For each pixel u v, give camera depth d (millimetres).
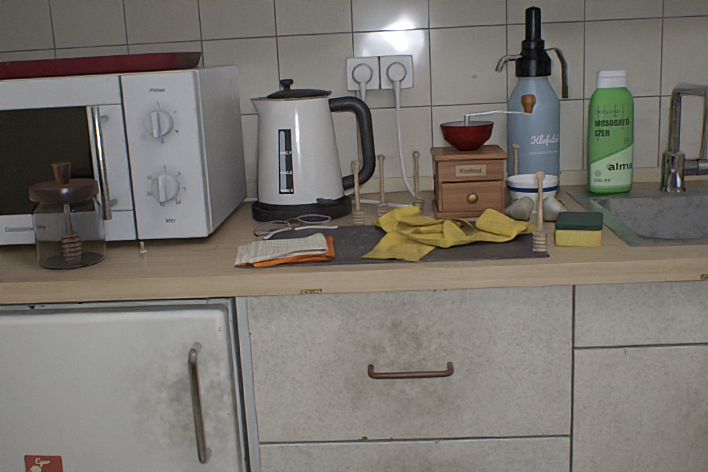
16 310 1147
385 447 1158
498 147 1413
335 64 1598
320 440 1160
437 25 1572
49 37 1611
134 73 1237
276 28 1587
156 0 1585
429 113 1611
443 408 1140
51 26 1606
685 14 1545
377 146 1631
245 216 1477
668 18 1548
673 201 1459
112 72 1281
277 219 1391
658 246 1123
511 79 1589
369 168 1437
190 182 1238
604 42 1564
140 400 1135
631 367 1117
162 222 1255
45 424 1151
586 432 1143
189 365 1080
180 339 1111
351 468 1168
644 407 1130
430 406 1140
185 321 1105
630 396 1127
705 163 1478
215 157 1328
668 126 1595
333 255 1121
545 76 1491
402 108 1611
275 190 1396
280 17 1582
